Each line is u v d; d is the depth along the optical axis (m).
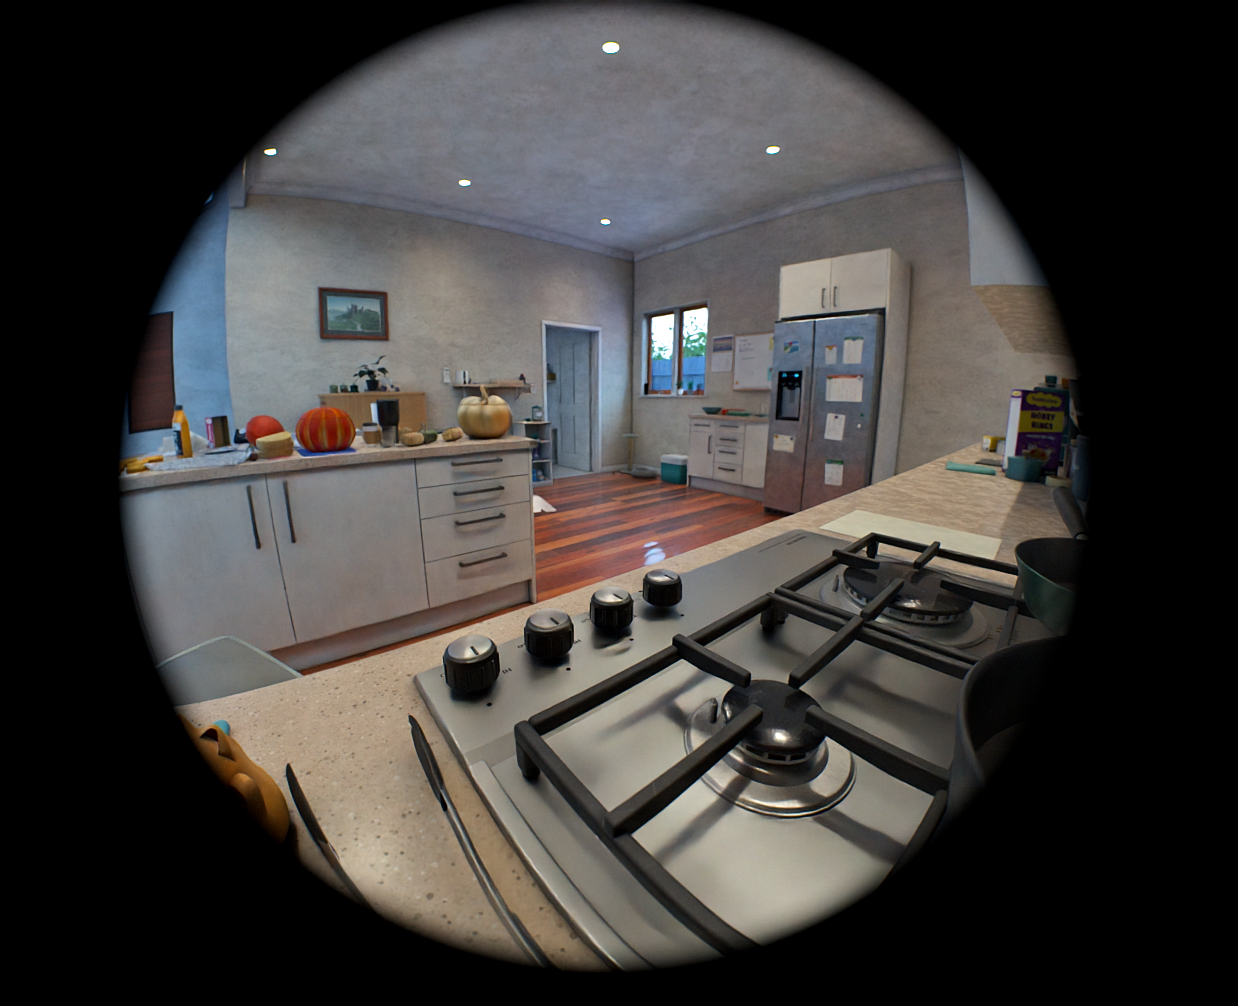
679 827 0.196
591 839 0.190
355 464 1.636
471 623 2.087
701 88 2.398
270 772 0.214
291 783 0.184
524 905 0.160
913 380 3.489
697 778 0.192
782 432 3.797
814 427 3.558
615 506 4.320
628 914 0.153
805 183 3.599
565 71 2.256
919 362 3.428
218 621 1.385
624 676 0.267
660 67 2.212
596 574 2.676
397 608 1.828
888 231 3.429
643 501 4.528
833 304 3.365
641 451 6.345
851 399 3.283
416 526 1.830
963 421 3.220
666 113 2.696
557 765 0.197
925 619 0.354
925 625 0.357
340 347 3.892
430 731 0.265
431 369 4.484
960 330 3.134
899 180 3.224
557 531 3.521
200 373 3.825
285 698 0.282
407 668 0.330
